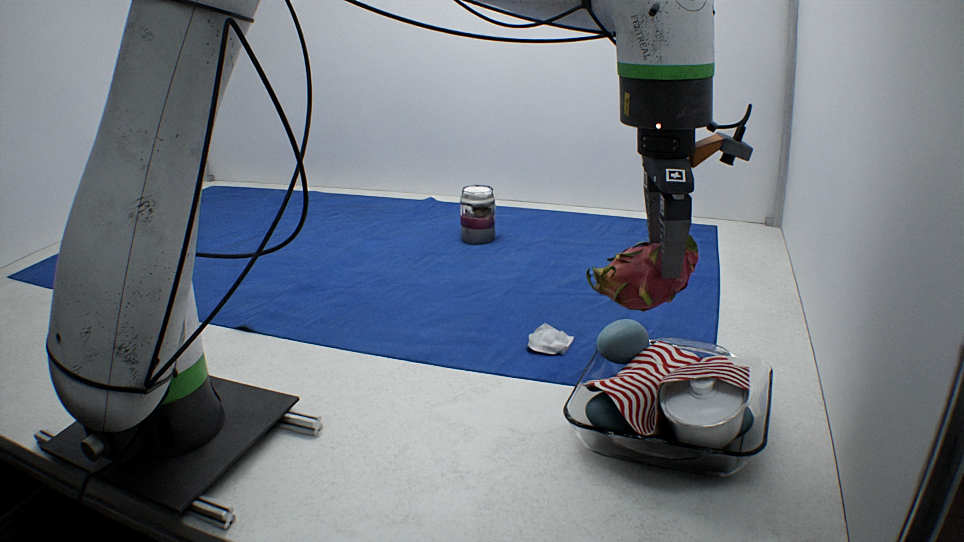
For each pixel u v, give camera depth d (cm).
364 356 101.2
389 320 112.8
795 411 84.4
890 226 63.0
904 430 50.6
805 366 95.5
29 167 142.3
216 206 180.4
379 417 85.9
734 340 104.4
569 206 175.9
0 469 183.6
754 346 102.2
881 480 54.3
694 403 69.1
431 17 171.4
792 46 144.8
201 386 74.9
